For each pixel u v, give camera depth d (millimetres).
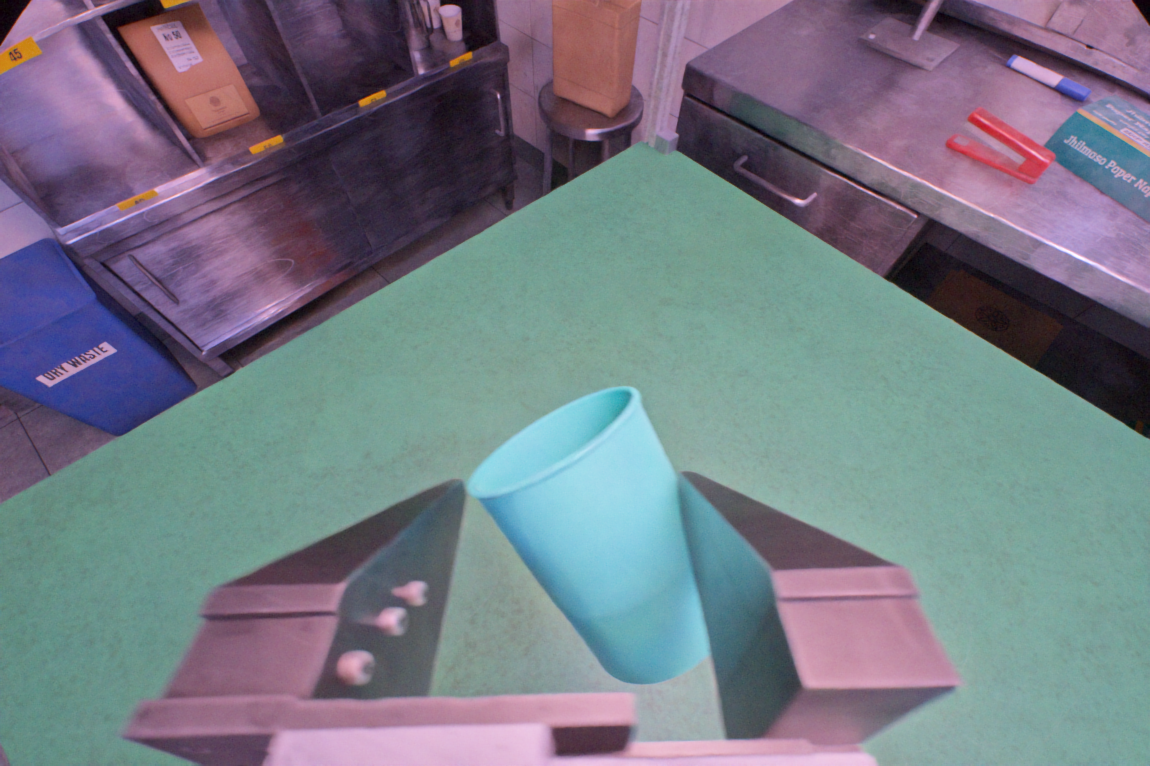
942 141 718
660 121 796
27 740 400
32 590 458
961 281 1042
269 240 1327
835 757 71
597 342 624
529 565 177
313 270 1482
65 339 1160
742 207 764
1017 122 748
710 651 137
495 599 468
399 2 1181
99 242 1028
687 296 668
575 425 221
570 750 84
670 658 175
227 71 1101
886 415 585
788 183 808
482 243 705
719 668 128
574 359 610
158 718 73
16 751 395
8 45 786
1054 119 755
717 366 612
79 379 1241
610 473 156
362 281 1759
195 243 1201
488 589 472
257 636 85
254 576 95
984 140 686
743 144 821
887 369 618
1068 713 437
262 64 1249
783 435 567
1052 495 541
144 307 1185
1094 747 424
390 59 1357
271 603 87
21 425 1435
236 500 506
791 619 84
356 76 1309
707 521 136
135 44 1008
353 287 1744
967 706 437
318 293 1516
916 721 430
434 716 72
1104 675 453
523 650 447
